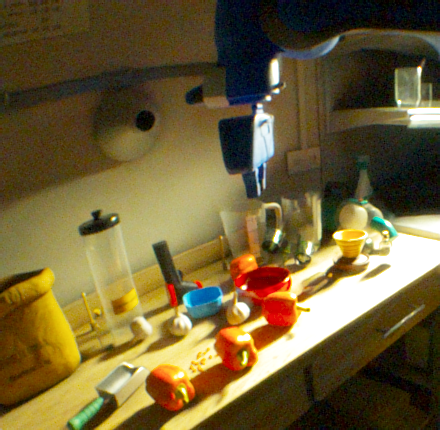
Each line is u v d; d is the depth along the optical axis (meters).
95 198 0.878
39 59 0.598
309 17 0.351
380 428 1.511
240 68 0.434
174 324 0.835
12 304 0.549
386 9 0.369
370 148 1.775
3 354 0.566
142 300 1.038
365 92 1.623
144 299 1.043
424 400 1.977
